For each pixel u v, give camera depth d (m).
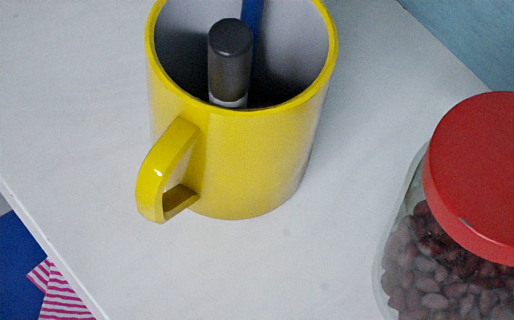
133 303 0.458
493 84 0.534
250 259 0.475
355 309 0.465
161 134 0.445
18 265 1.025
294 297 0.466
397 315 0.465
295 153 0.446
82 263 0.467
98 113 0.510
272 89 0.506
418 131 0.520
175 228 0.480
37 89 0.515
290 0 0.448
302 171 0.478
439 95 0.533
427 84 0.536
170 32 0.452
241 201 0.465
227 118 0.403
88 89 0.517
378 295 0.470
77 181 0.489
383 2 0.563
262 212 0.481
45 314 0.993
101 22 0.541
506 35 0.503
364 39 0.548
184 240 0.477
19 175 0.488
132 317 0.455
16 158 0.493
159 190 0.407
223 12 0.465
